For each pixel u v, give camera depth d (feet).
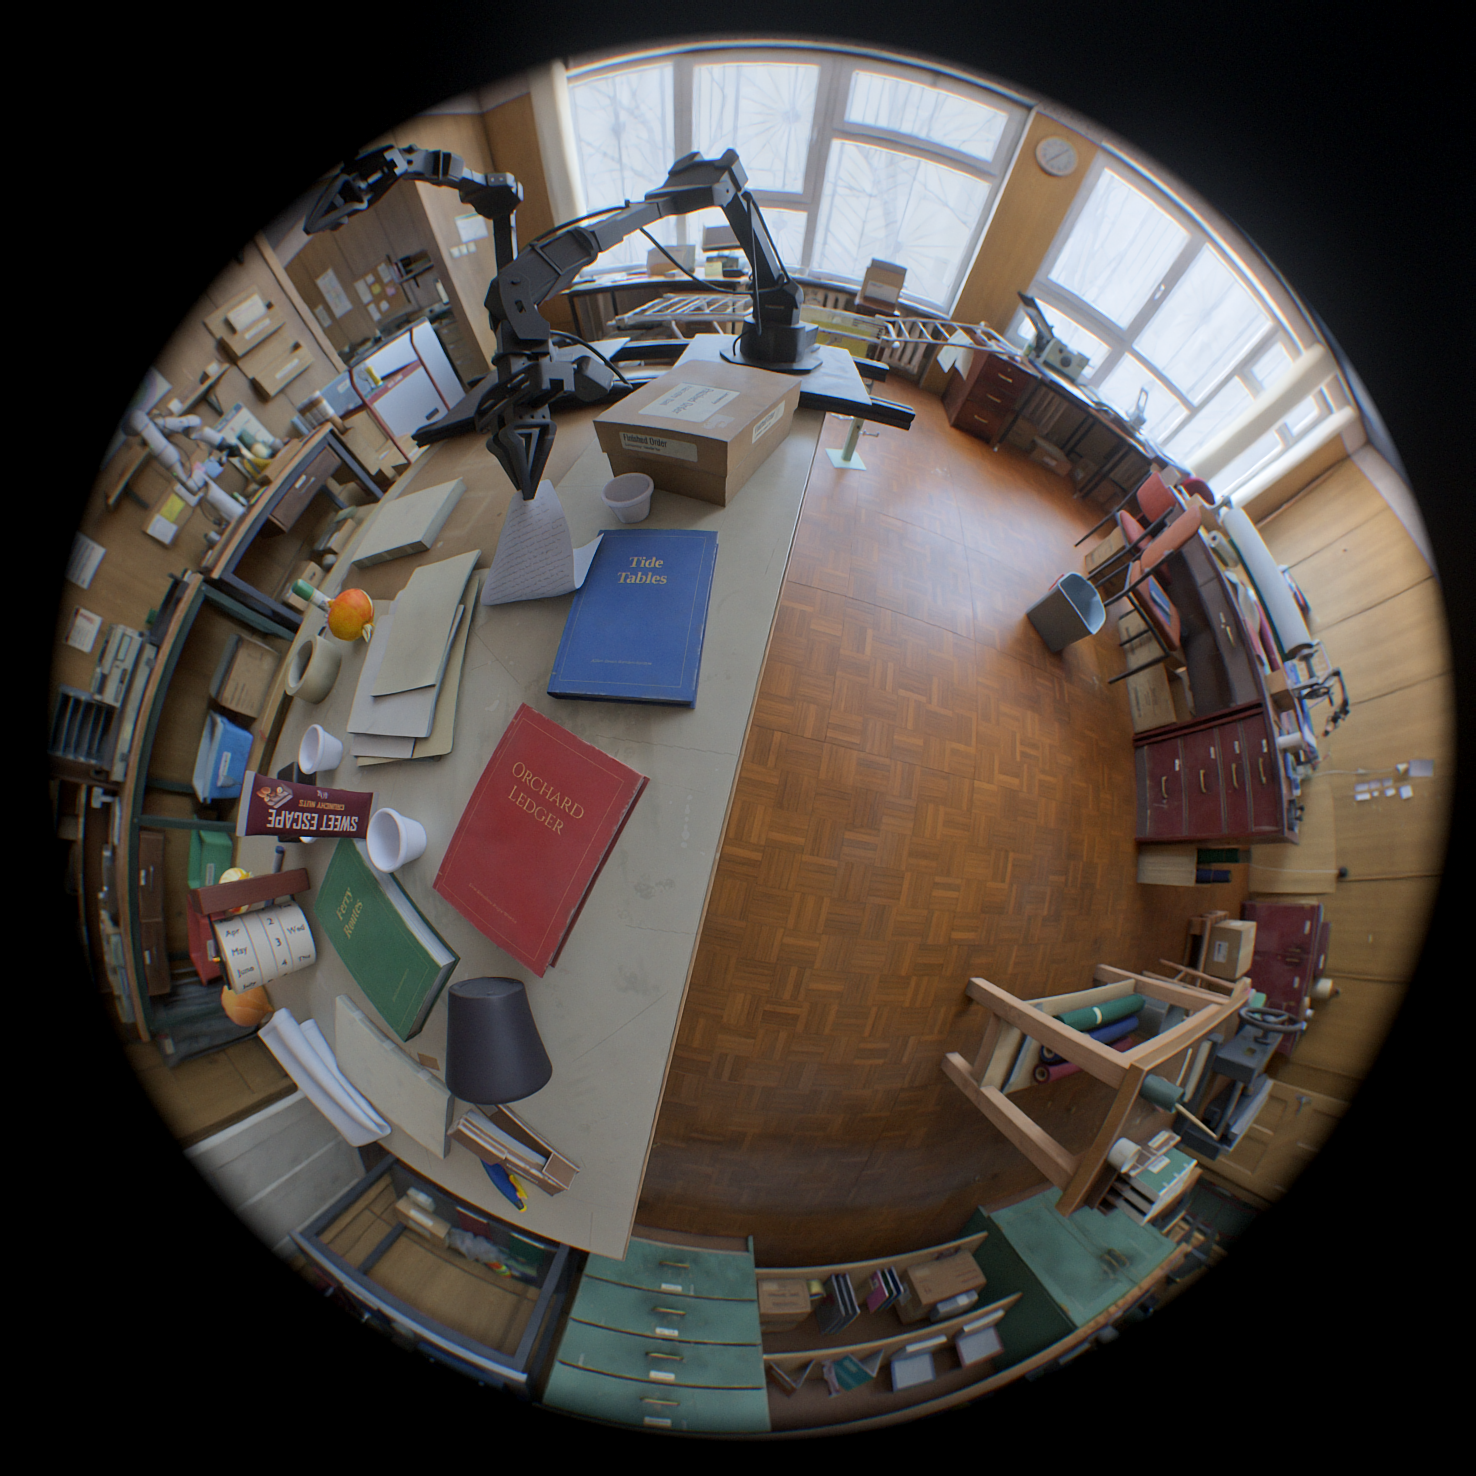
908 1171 2.228
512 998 0.639
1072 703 4.046
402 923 0.678
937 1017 2.907
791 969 3.015
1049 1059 1.958
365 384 2.044
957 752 3.693
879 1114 2.540
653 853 0.905
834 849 3.345
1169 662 3.608
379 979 0.607
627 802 0.852
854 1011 2.917
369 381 2.075
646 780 0.945
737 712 1.019
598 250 0.377
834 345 2.301
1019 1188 1.886
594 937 0.831
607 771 0.867
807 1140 2.422
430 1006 0.684
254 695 2.208
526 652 1.023
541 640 1.037
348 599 0.835
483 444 1.345
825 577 4.150
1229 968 1.971
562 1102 0.661
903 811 3.483
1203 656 3.044
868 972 3.037
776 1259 1.623
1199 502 2.295
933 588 4.274
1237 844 2.133
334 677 0.922
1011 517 5.040
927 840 3.420
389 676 0.890
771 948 3.061
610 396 1.405
